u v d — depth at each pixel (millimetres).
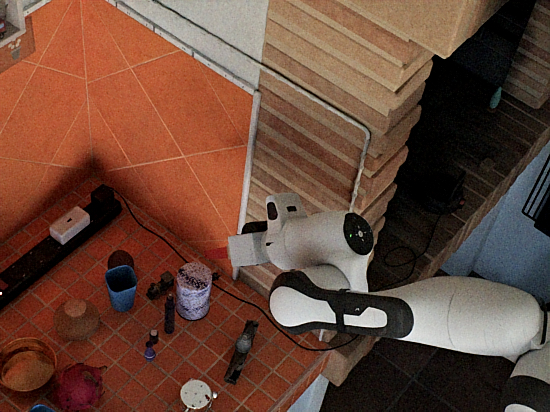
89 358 1948
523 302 1254
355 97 1509
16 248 2104
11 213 2067
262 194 1848
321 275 1451
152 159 2031
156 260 2125
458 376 3082
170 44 1733
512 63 2557
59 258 2075
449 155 2447
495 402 3034
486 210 2467
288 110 1638
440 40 1320
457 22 1284
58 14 1811
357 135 1561
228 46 1631
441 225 2297
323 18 1449
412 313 1318
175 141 1927
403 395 3016
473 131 2516
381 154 1575
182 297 1974
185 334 2011
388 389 3024
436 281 1340
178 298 1995
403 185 2369
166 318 1960
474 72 2657
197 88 1761
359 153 1583
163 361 1963
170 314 1945
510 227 3112
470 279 1320
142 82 1874
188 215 2075
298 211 1576
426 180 2325
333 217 1467
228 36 1625
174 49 1735
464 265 3257
